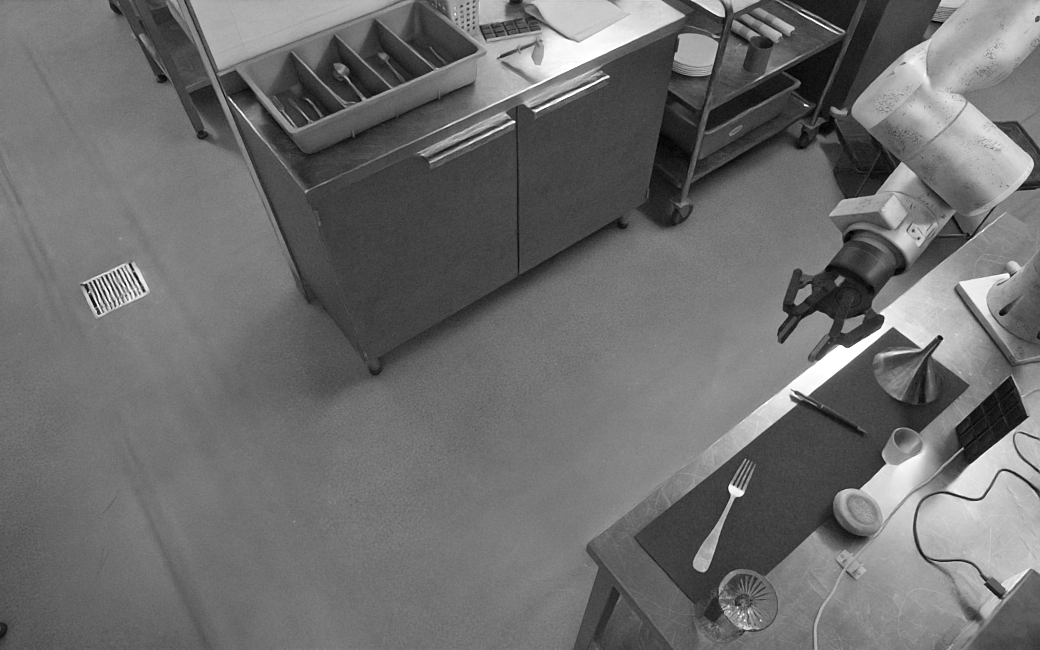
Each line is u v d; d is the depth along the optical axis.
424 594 1.877
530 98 1.774
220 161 2.927
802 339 2.365
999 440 1.061
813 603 1.007
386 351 2.157
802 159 2.911
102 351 2.356
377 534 1.976
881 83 0.844
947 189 0.865
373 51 1.835
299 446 2.141
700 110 2.254
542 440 2.148
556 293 2.491
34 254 2.622
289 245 2.214
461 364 2.315
